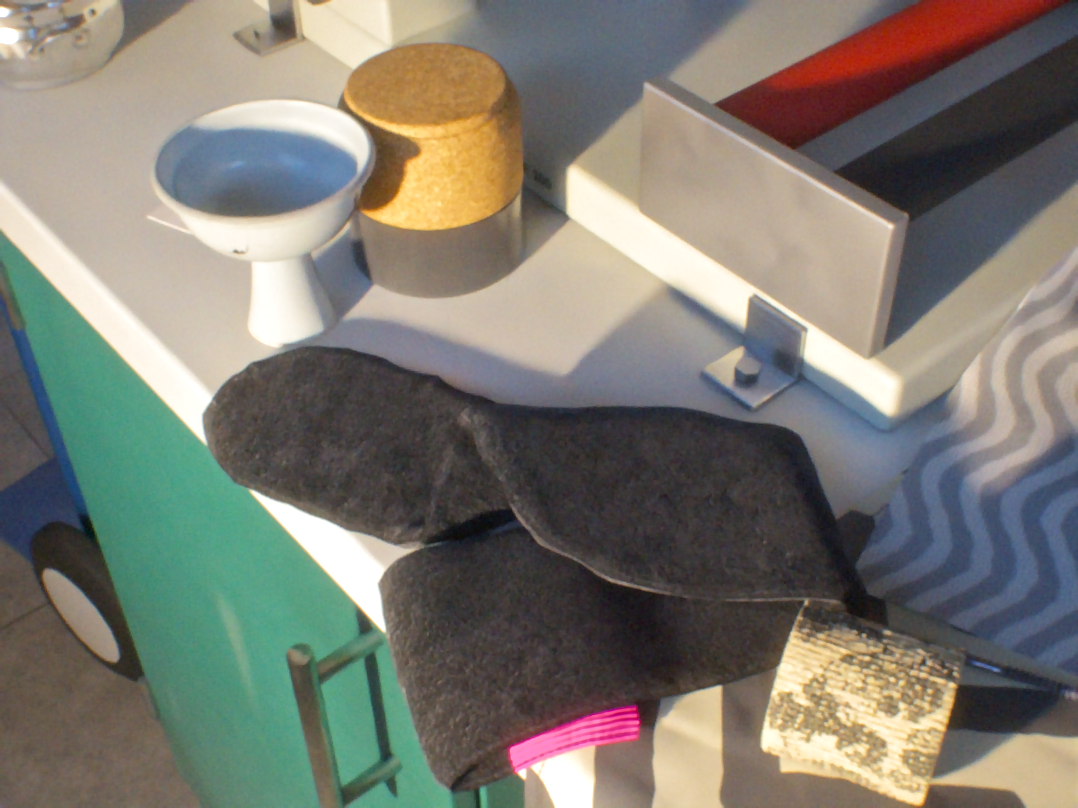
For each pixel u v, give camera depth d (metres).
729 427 0.531
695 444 0.525
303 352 0.594
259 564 0.738
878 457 0.554
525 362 0.598
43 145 0.724
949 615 0.494
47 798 1.475
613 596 0.490
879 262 0.517
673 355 0.599
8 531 1.734
